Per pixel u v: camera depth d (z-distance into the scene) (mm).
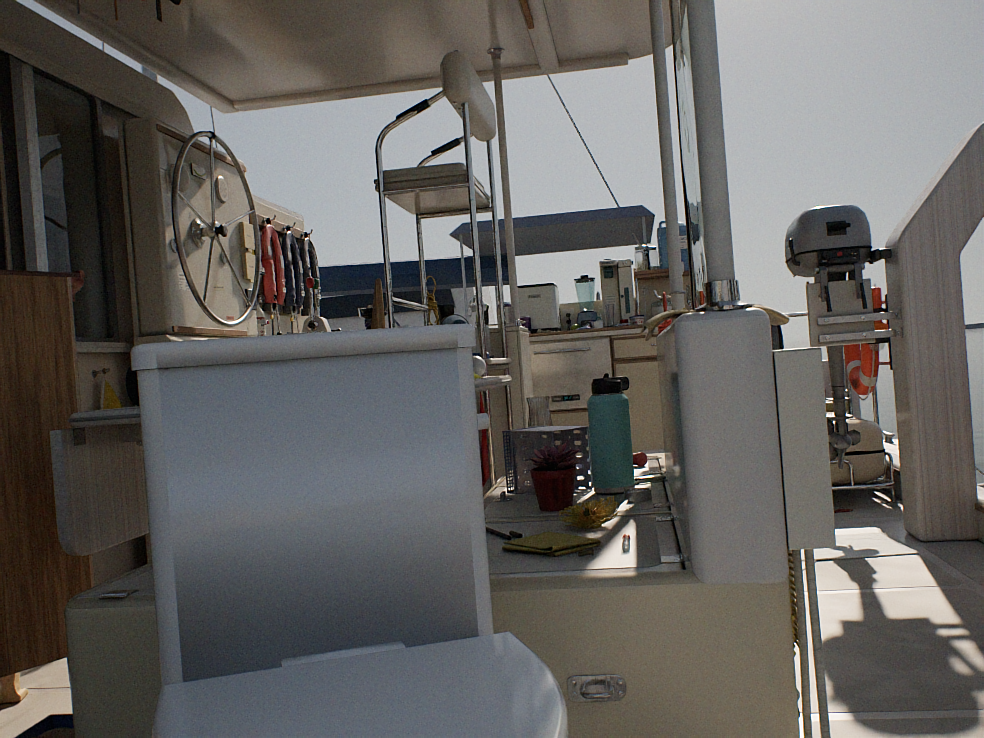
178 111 4545
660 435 5186
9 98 3221
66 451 1923
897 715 1878
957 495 3388
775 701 1262
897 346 3514
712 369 1264
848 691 2022
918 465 3407
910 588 2814
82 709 1406
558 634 1300
